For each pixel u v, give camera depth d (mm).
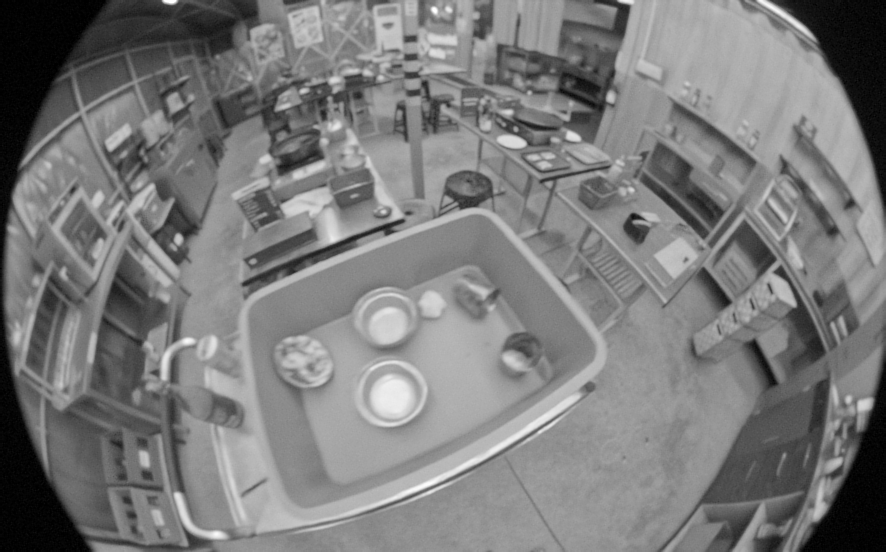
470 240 558
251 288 1075
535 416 295
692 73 1082
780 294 624
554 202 2172
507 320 536
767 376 1090
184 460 858
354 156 1113
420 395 416
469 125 1432
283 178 956
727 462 800
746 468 555
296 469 283
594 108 4349
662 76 1357
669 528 689
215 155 2751
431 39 4211
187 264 1762
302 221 824
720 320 1086
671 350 1357
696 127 1350
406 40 881
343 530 835
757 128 789
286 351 434
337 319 528
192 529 165
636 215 898
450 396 447
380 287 528
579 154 1270
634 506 839
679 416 1097
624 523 791
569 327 400
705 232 1708
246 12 2376
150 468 537
